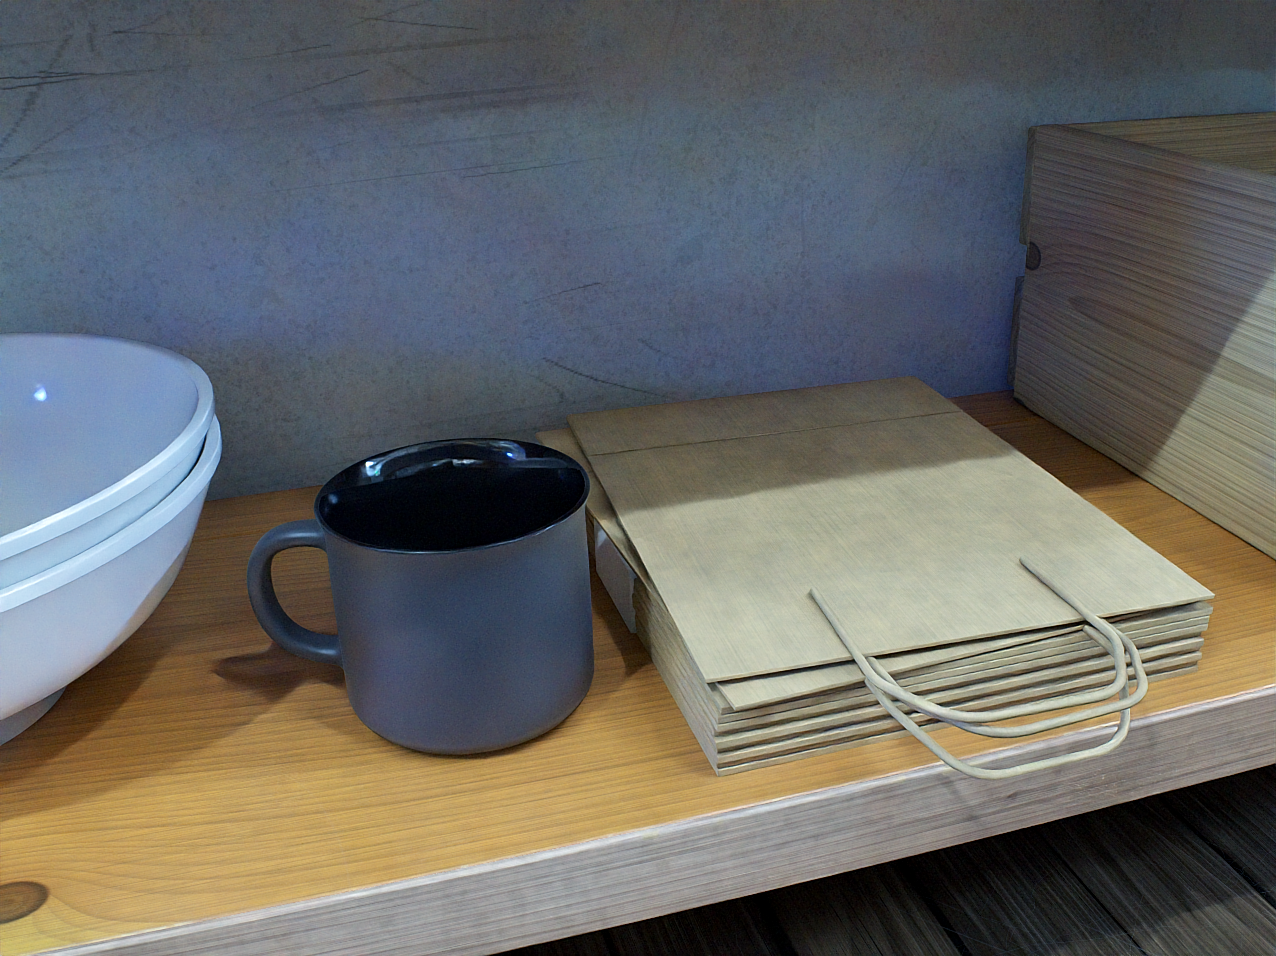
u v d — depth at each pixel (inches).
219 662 20.53
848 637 17.56
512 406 28.71
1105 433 27.02
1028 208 28.64
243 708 19.27
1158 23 29.51
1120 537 20.35
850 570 19.64
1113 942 23.72
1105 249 26.07
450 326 27.56
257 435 27.28
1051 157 27.44
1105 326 26.47
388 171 25.88
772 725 17.34
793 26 27.08
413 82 25.33
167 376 21.22
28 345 22.73
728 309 29.28
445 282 27.14
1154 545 23.27
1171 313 24.34
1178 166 23.50
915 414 25.74
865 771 17.37
